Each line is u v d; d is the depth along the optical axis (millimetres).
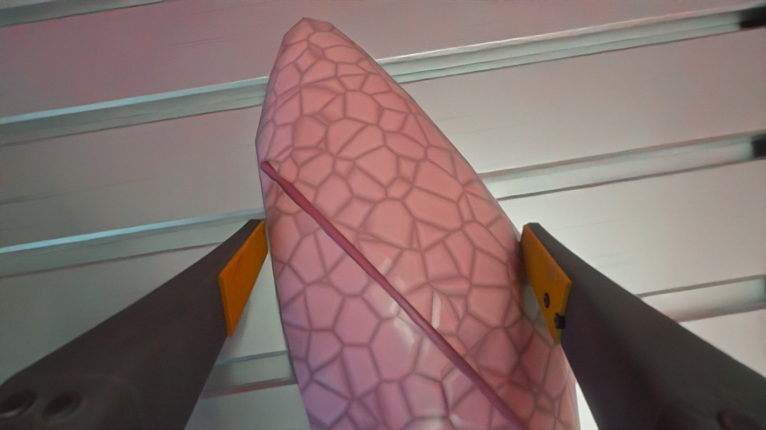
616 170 172
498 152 162
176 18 176
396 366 109
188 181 162
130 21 176
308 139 132
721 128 162
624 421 75
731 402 63
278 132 139
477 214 127
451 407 108
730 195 157
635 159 170
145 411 72
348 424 110
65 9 186
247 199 161
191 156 164
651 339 76
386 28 173
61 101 170
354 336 111
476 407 109
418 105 154
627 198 157
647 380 70
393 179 123
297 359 117
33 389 66
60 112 170
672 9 171
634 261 153
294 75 146
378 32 172
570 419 123
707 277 152
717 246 153
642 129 162
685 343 75
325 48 150
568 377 128
